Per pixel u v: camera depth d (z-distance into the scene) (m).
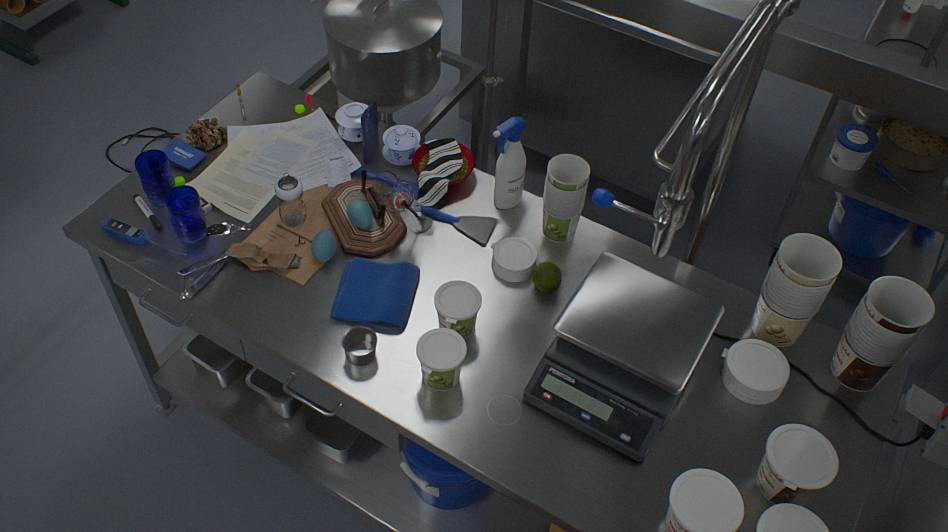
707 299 1.940
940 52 2.792
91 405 2.859
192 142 2.379
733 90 3.286
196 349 2.660
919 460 1.959
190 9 4.325
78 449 2.755
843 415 1.879
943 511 1.606
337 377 1.917
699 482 1.643
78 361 2.969
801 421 1.868
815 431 1.715
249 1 4.380
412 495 2.442
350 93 2.670
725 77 1.515
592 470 1.784
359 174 2.333
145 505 2.638
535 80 3.257
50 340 3.022
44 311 3.103
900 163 2.928
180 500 2.651
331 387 1.912
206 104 3.856
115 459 2.735
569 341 1.887
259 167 2.340
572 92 3.197
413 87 2.648
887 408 1.893
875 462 1.808
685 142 1.522
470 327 1.961
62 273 3.217
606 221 3.442
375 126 2.333
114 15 4.279
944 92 2.116
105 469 2.712
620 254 2.166
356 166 2.326
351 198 2.201
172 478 2.697
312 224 2.205
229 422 2.581
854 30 4.321
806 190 3.335
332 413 1.986
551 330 2.011
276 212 2.230
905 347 1.805
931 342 3.091
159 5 4.342
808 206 3.280
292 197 2.111
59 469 2.709
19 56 4.015
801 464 1.672
